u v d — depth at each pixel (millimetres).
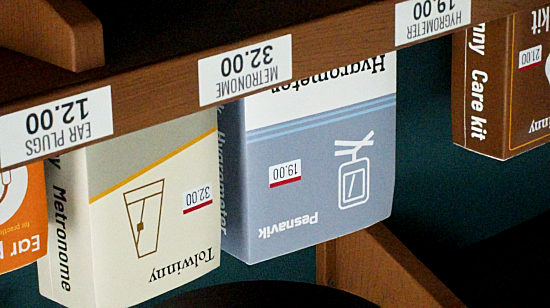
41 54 785
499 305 1191
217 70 806
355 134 1001
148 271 911
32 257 846
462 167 1262
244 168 961
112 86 762
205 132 916
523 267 1253
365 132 1006
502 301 1197
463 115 1099
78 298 899
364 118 1002
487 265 1259
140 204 893
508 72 1063
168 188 905
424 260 1259
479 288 1220
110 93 762
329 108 983
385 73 1003
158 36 824
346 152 1001
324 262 1157
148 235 903
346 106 990
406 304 1118
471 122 1096
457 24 927
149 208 899
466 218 1283
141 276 908
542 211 1354
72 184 871
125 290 902
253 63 822
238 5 878
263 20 848
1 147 726
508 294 1208
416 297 1109
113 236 884
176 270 927
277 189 977
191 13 865
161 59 788
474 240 1298
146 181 892
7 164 731
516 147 1091
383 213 1038
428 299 1100
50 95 739
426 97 1210
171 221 913
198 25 842
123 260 894
